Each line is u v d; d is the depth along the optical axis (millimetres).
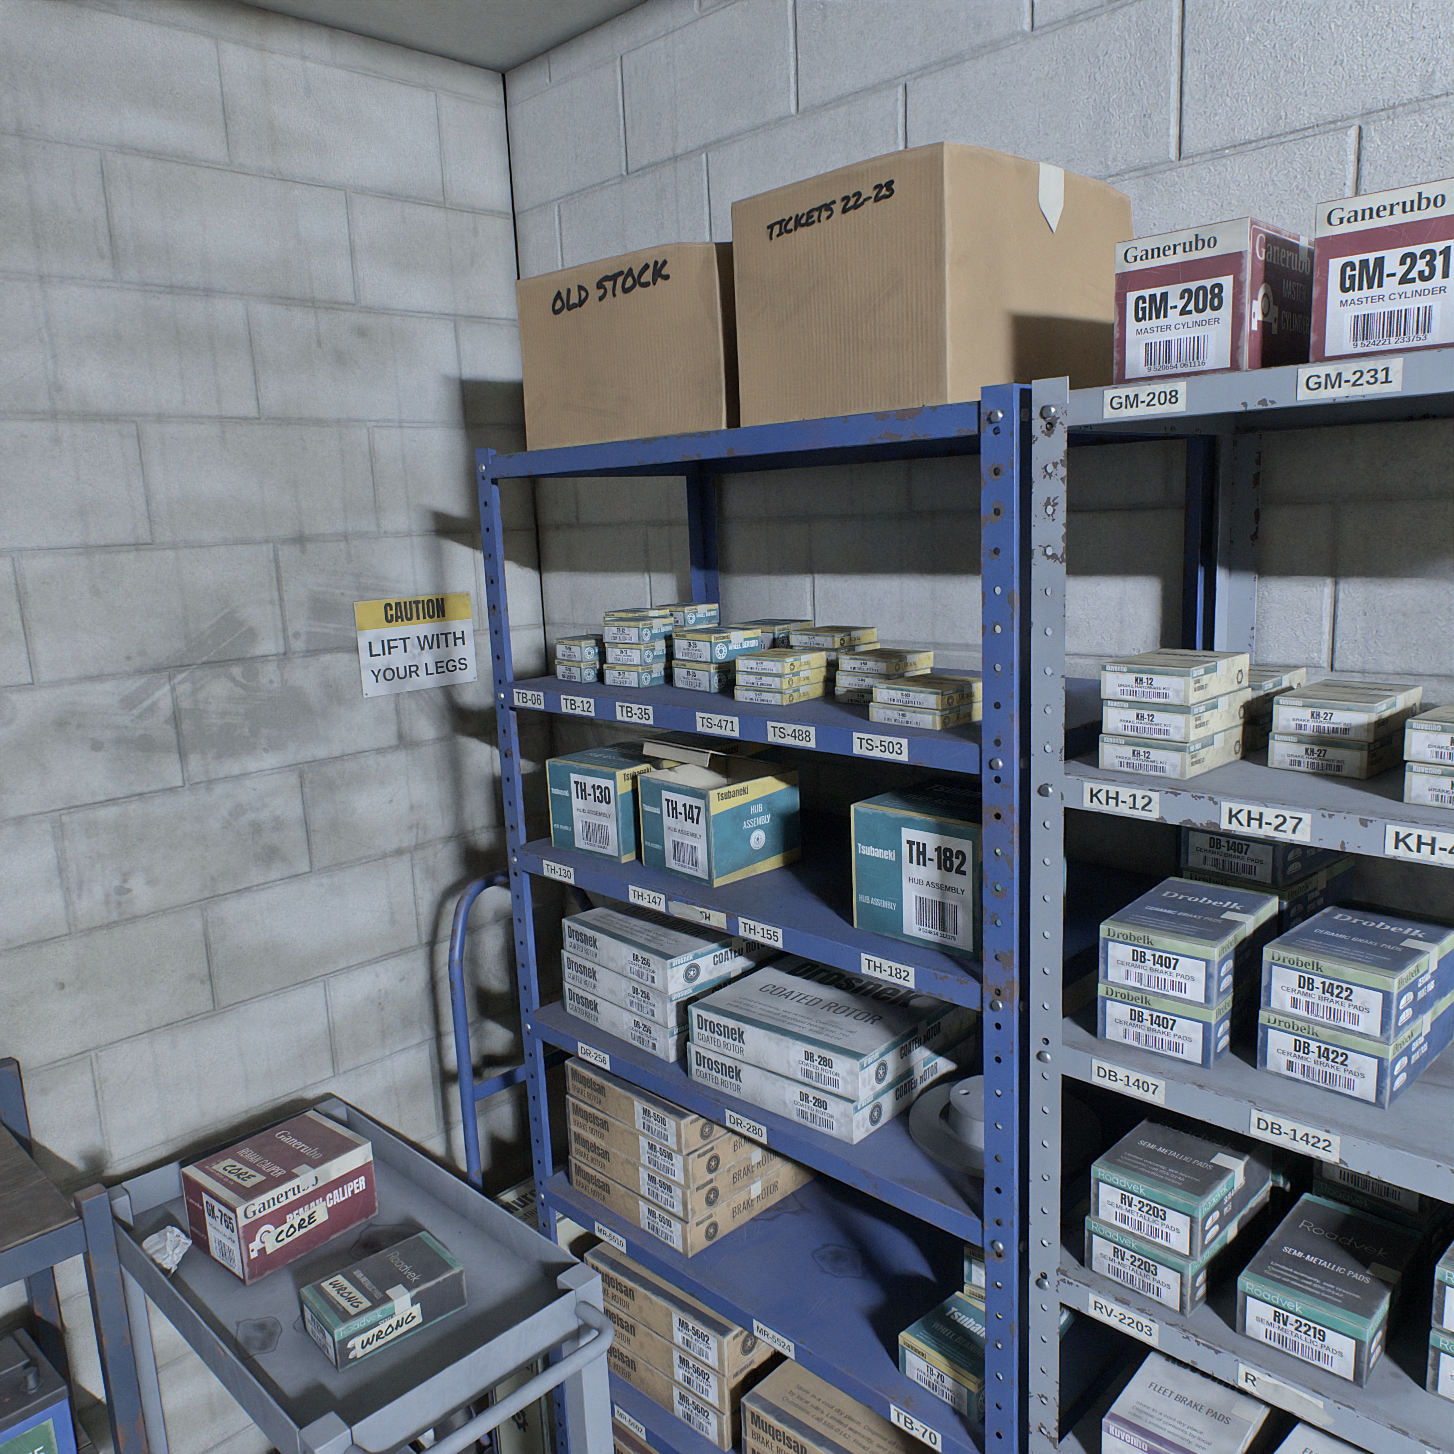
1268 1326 1117
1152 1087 1126
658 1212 1780
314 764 2159
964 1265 1574
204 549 1978
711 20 1903
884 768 1906
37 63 1739
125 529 1887
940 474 1736
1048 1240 1238
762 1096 1567
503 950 2498
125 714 1915
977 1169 1388
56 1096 1899
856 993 1657
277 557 2071
